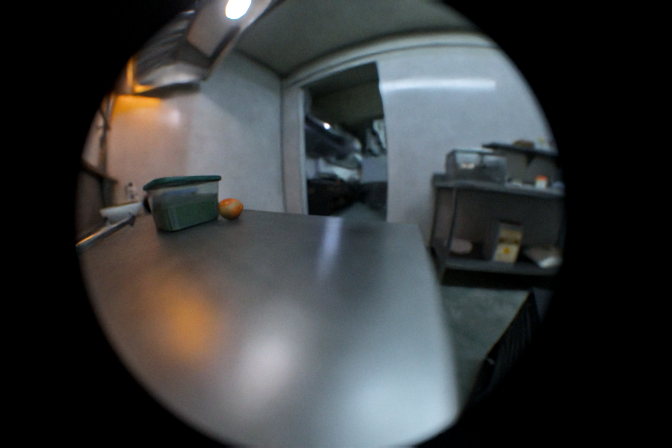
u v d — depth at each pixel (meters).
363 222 0.231
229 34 0.586
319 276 0.097
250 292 0.079
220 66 1.118
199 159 1.257
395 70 1.197
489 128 0.850
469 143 1.028
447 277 1.029
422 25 0.743
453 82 0.908
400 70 1.168
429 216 1.437
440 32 0.705
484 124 0.871
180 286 0.073
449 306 0.725
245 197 1.857
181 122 0.990
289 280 0.093
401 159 1.478
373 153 6.523
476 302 0.662
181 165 1.098
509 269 0.580
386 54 1.167
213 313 0.058
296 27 1.016
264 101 1.847
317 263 0.115
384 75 1.283
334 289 0.083
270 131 2.067
